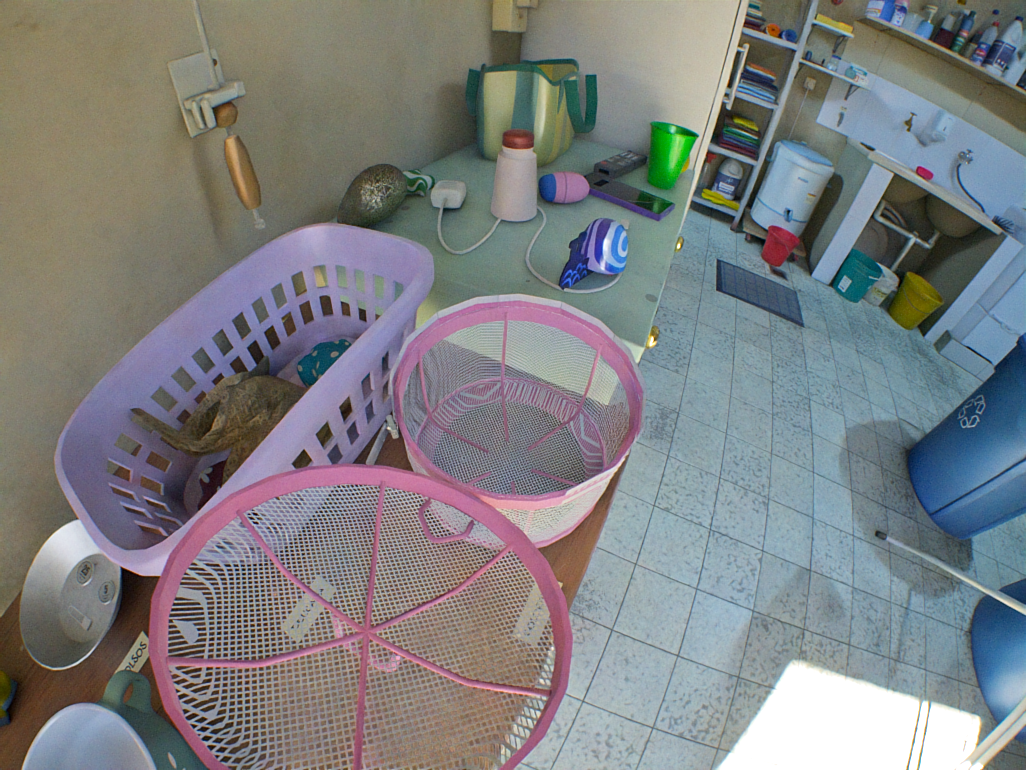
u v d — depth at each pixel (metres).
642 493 1.132
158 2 0.165
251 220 0.369
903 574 0.909
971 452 0.849
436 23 0.448
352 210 0.421
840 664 0.767
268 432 0.259
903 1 0.960
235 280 0.299
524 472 0.326
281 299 0.461
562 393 0.354
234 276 0.297
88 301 0.236
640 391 0.246
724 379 1.438
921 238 1.810
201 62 0.225
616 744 0.710
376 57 0.399
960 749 0.521
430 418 0.332
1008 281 1.199
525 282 0.390
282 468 0.218
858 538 1.010
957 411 0.969
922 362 1.632
